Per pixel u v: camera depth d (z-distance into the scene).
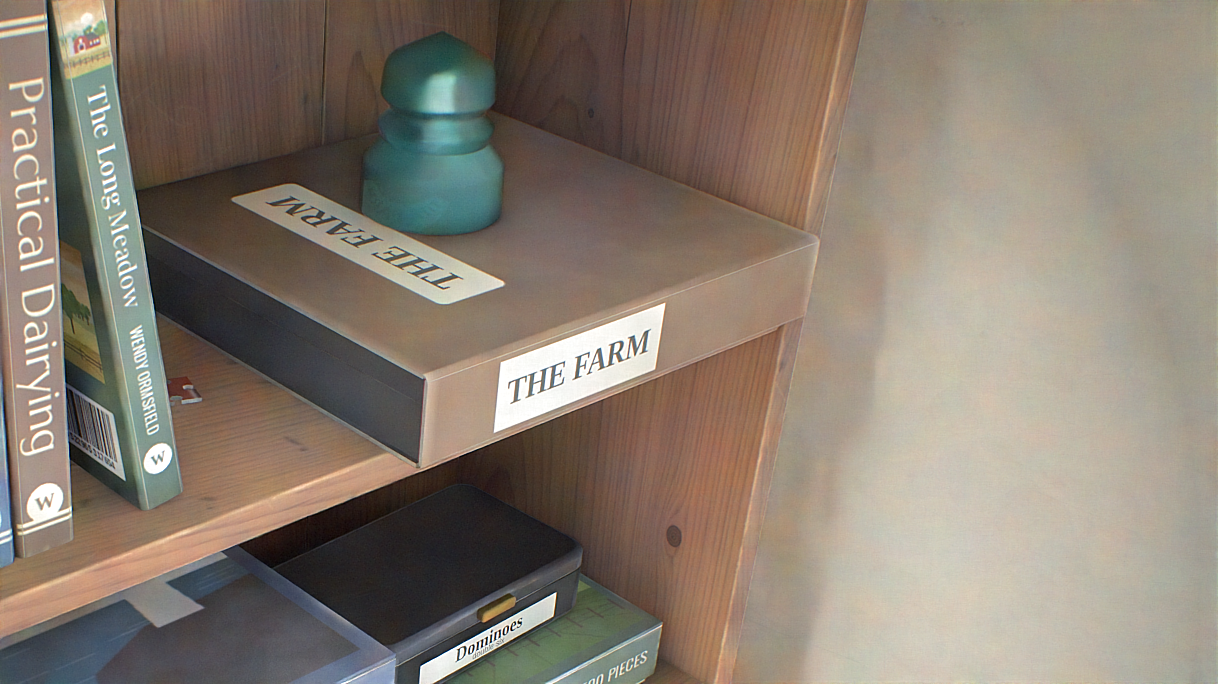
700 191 1.026
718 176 1.028
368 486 0.844
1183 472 1.042
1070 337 1.069
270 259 0.909
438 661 1.058
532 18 1.098
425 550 1.114
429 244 0.937
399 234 0.947
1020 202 1.064
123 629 0.885
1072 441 1.091
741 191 1.019
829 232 1.177
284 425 0.861
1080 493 1.098
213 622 0.894
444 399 0.816
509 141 1.085
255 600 0.913
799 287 0.982
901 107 1.105
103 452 0.789
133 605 0.904
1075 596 1.125
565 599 1.135
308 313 0.856
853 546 1.249
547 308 0.874
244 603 0.910
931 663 1.230
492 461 1.268
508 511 1.160
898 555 1.221
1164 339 1.024
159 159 0.989
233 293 0.904
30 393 0.711
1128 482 1.071
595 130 1.089
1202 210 0.982
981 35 1.048
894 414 1.185
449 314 0.862
